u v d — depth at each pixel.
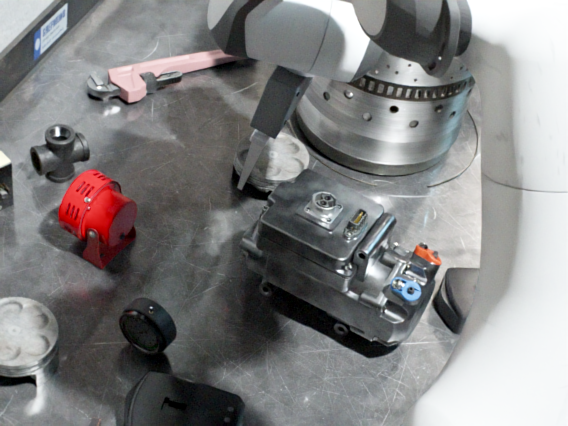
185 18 1.687
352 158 1.478
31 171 1.402
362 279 1.218
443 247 1.414
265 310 1.296
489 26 0.706
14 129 1.454
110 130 1.480
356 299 1.219
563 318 0.710
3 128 1.452
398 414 1.216
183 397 1.152
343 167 1.495
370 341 1.286
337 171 1.484
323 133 1.474
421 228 1.433
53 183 1.393
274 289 1.307
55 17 1.550
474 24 0.708
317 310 1.308
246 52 1.119
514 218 0.708
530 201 0.696
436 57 0.729
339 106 1.430
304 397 1.215
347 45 1.106
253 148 1.343
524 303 0.718
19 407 1.148
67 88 1.529
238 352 1.246
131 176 1.423
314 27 1.097
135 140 1.473
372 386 1.239
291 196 1.246
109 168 1.427
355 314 1.231
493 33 0.705
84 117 1.491
